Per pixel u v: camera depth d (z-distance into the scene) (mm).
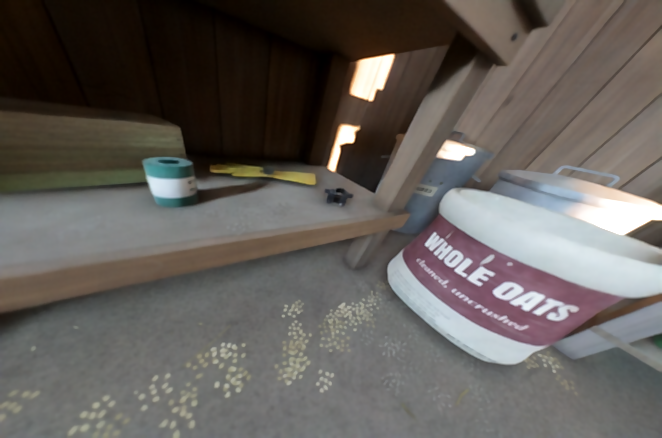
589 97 719
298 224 371
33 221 253
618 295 306
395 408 352
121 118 365
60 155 311
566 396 426
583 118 736
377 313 528
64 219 266
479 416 364
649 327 412
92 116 333
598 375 485
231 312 455
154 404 302
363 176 1173
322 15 407
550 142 814
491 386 415
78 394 296
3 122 261
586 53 713
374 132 993
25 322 365
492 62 342
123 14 429
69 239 237
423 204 875
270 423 306
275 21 480
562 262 296
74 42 422
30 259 204
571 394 431
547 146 821
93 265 215
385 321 510
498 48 303
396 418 340
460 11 234
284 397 337
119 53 460
